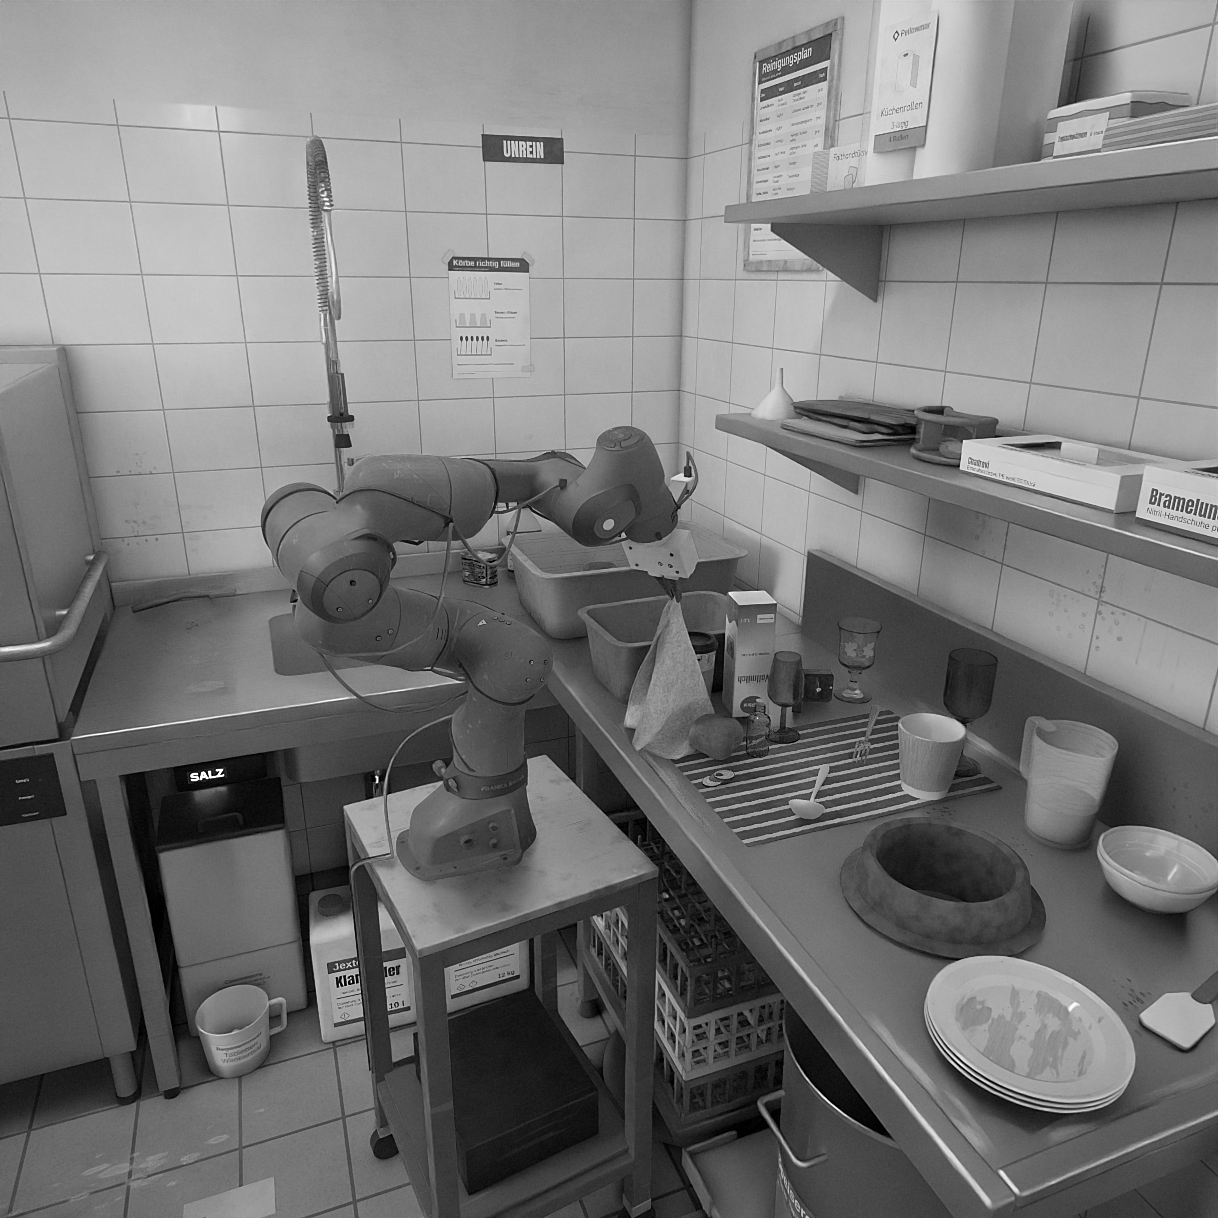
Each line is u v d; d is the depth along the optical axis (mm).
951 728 1485
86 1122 1926
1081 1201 860
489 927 1308
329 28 2080
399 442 2424
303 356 2274
